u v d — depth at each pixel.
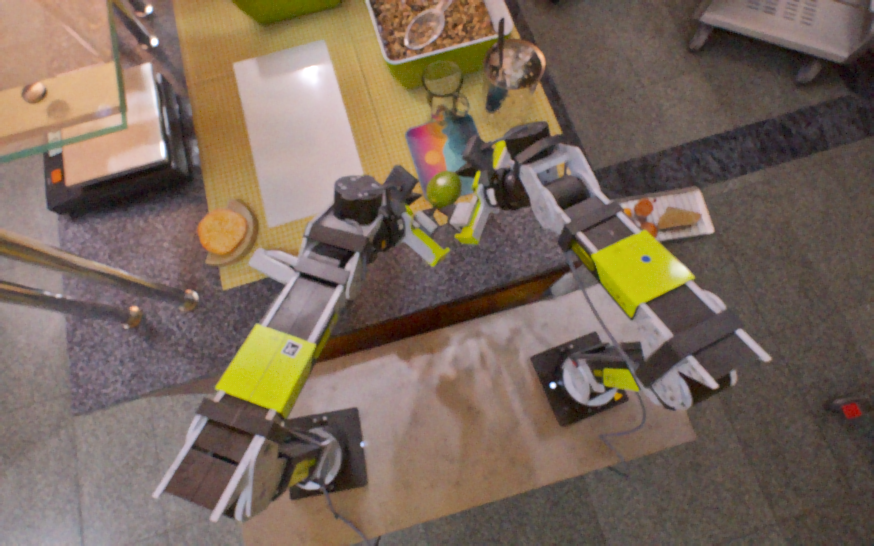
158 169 0.826
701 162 1.849
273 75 0.946
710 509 1.498
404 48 0.875
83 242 0.854
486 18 0.880
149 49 0.973
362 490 0.782
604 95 1.949
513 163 0.564
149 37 0.962
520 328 0.853
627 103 1.936
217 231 0.810
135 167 0.796
